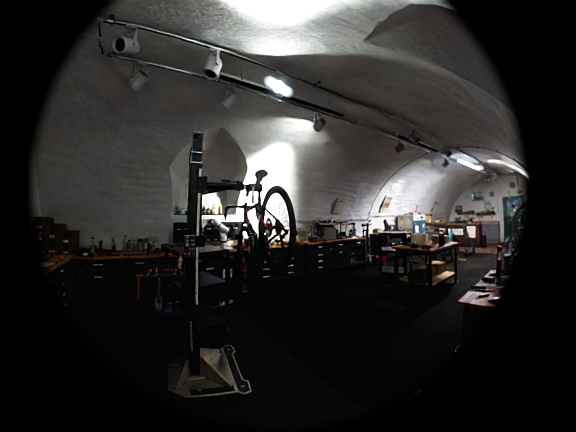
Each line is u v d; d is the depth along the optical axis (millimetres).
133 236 3684
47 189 2847
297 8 1288
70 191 3039
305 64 2214
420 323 2623
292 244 1481
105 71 2125
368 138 4419
